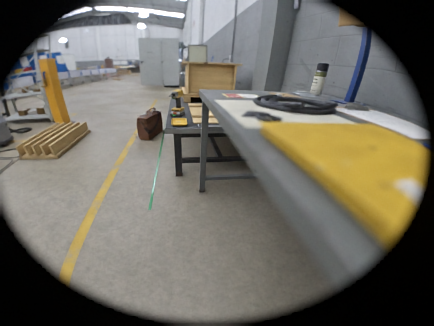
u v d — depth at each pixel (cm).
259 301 62.3
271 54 139.9
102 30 1863.6
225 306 60.5
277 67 146.4
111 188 126.3
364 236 12.1
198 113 142.6
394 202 12.6
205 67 185.7
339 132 28.5
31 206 102.4
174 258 80.4
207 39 519.4
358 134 28.2
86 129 222.3
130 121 275.8
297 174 20.3
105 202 112.7
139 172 147.0
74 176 136.8
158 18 1871.5
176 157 134.0
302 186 18.2
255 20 192.9
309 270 74.8
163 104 402.1
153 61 655.4
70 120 274.7
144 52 629.0
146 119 196.1
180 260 79.6
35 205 103.7
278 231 97.1
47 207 103.6
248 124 37.3
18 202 103.7
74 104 389.8
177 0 1274.4
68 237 85.5
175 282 69.5
